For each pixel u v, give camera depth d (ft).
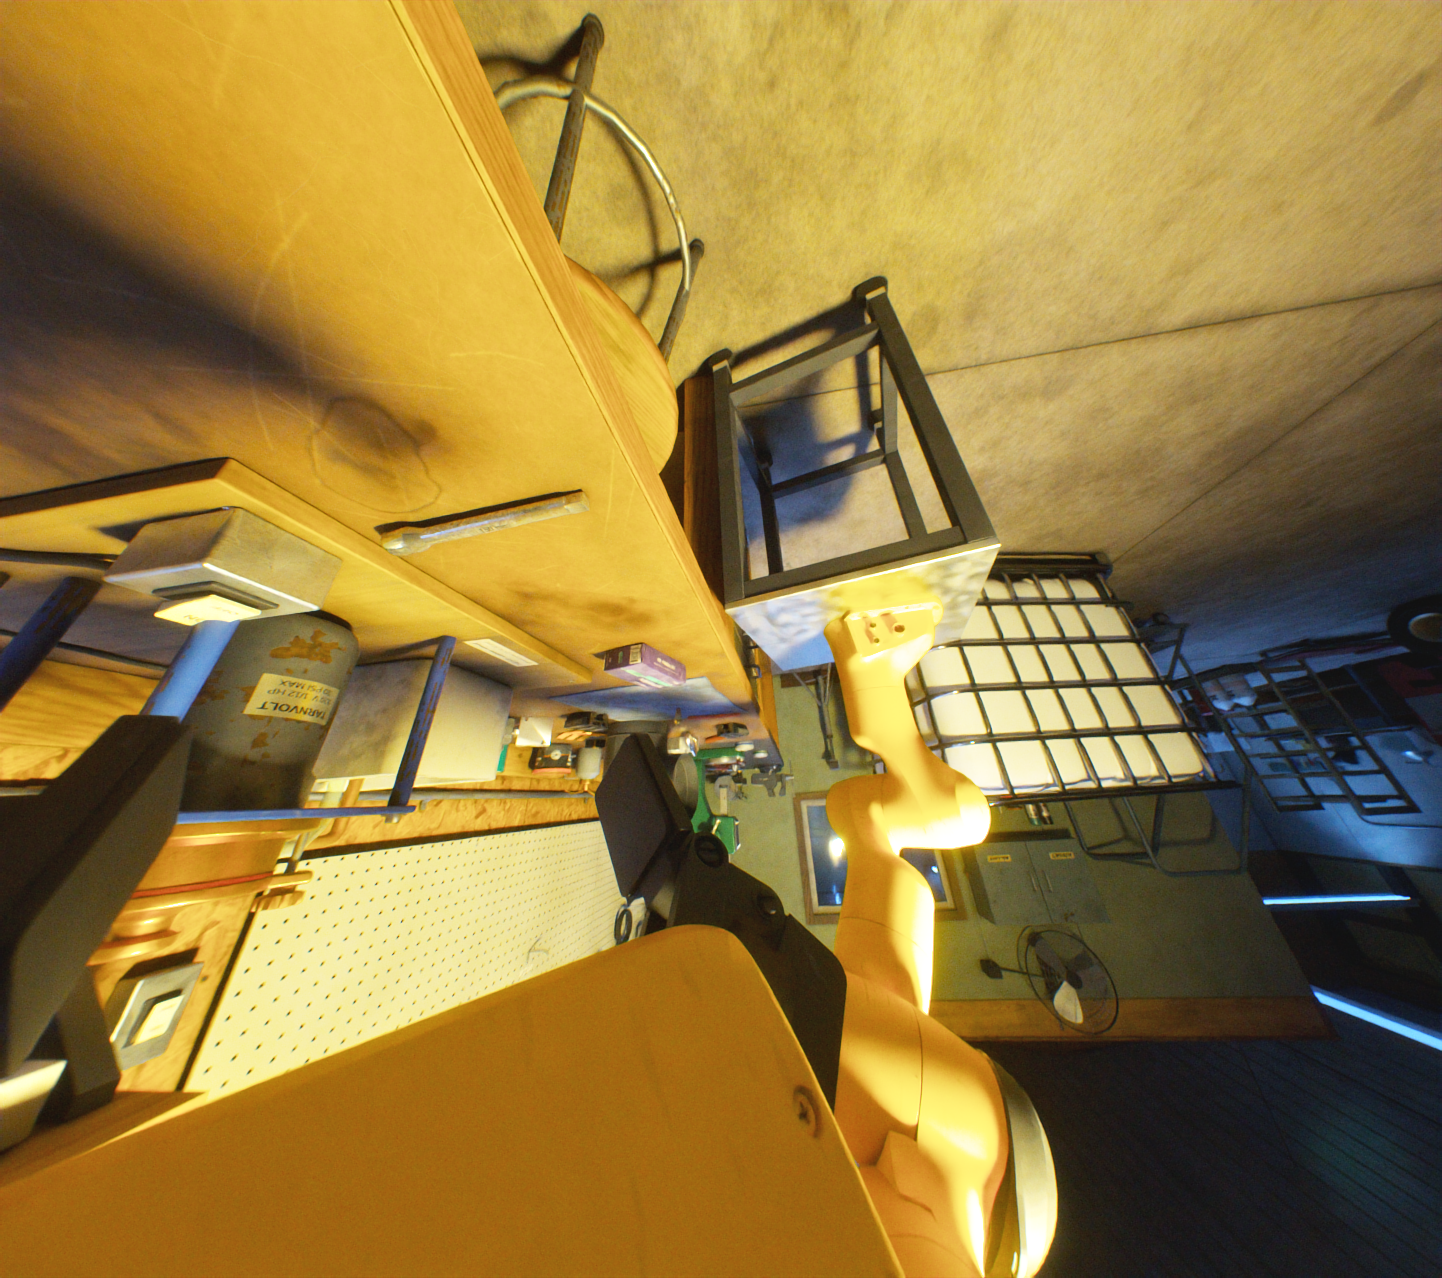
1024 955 8.378
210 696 0.831
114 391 0.562
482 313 0.502
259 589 0.718
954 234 2.643
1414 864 15.701
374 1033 2.178
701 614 1.352
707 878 0.304
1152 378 3.703
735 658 2.006
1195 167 2.419
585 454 0.712
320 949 1.984
